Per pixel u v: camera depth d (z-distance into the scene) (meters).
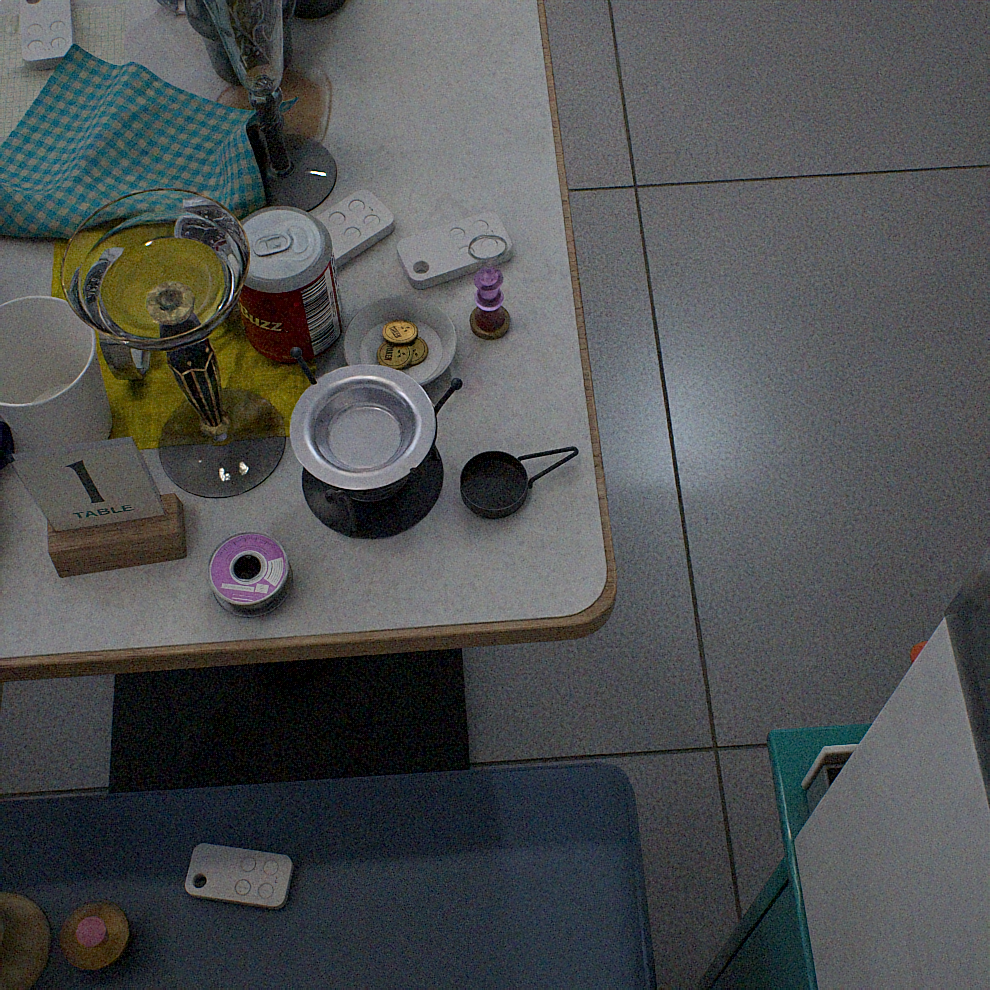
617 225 1.941
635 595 1.679
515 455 0.914
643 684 1.626
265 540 0.866
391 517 0.888
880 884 0.717
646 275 1.902
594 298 1.883
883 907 0.714
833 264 1.905
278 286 0.871
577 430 0.922
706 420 1.792
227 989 1.029
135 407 0.934
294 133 1.045
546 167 1.027
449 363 0.929
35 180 1.024
